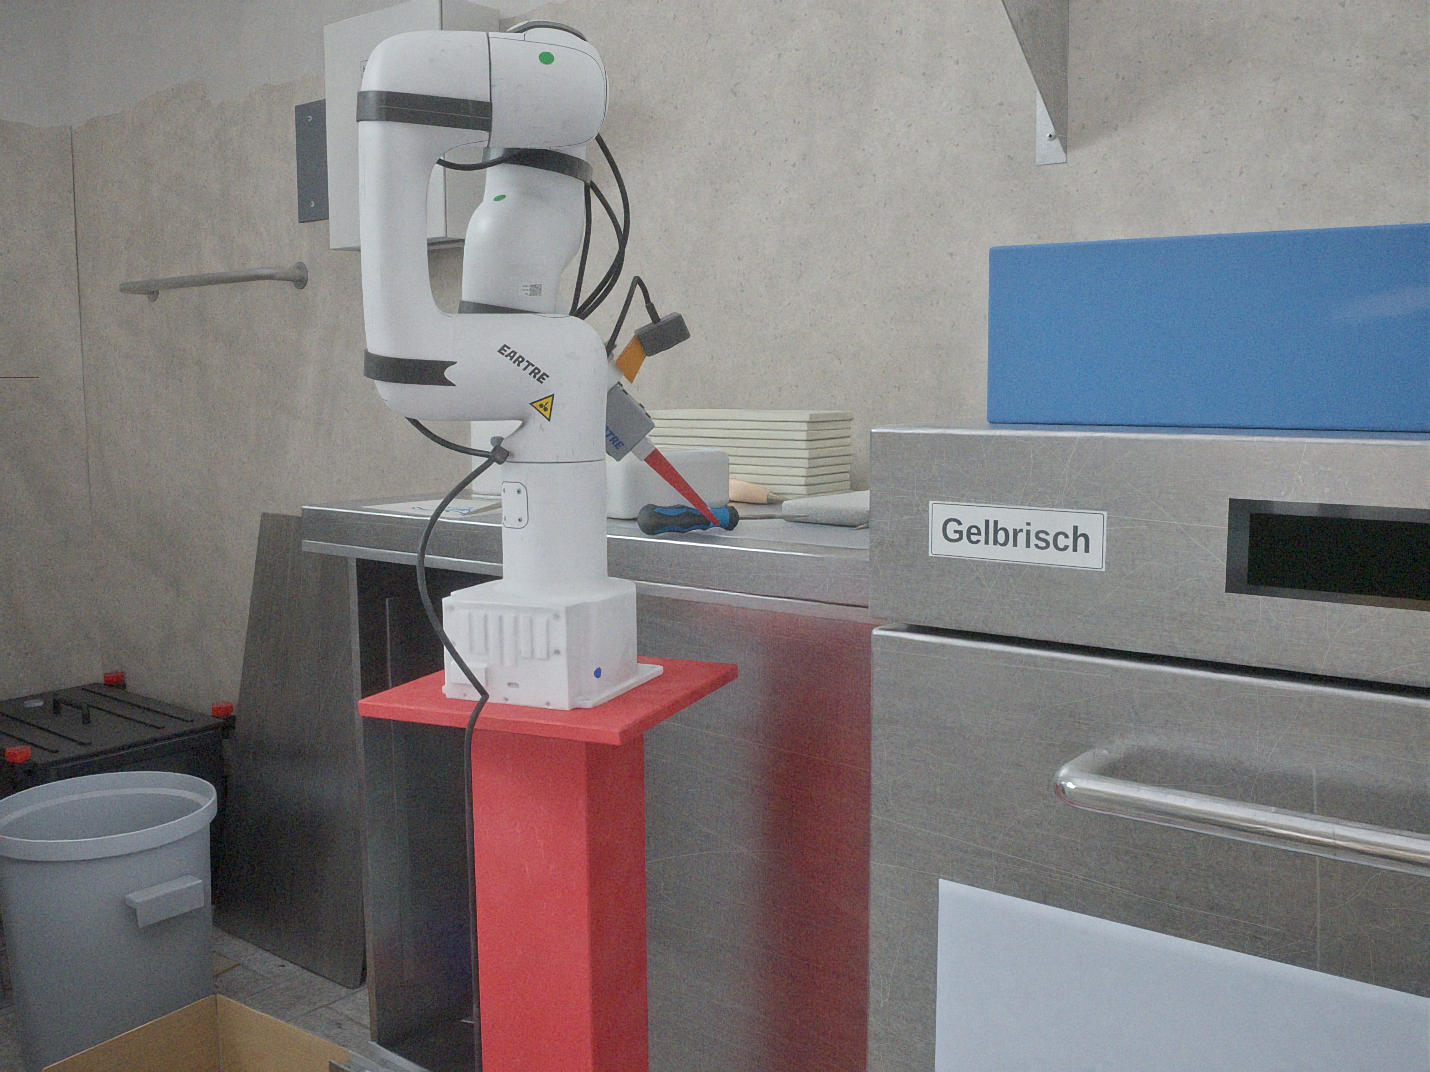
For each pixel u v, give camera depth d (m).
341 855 2.178
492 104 0.914
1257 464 0.609
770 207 1.674
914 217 1.550
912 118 1.539
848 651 1.092
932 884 0.740
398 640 1.584
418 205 0.930
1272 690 0.615
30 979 1.796
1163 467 0.637
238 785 2.374
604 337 1.870
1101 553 0.660
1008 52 1.457
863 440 1.624
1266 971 0.628
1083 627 0.670
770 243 1.680
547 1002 1.011
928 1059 0.753
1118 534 0.654
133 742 2.330
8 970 2.194
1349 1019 0.606
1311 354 0.651
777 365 1.692
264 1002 2.092
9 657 2.725
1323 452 0.591
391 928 1.608
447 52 0.903
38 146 2.696
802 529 1.214
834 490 1.493
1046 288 0.726
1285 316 0.656
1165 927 0.658
